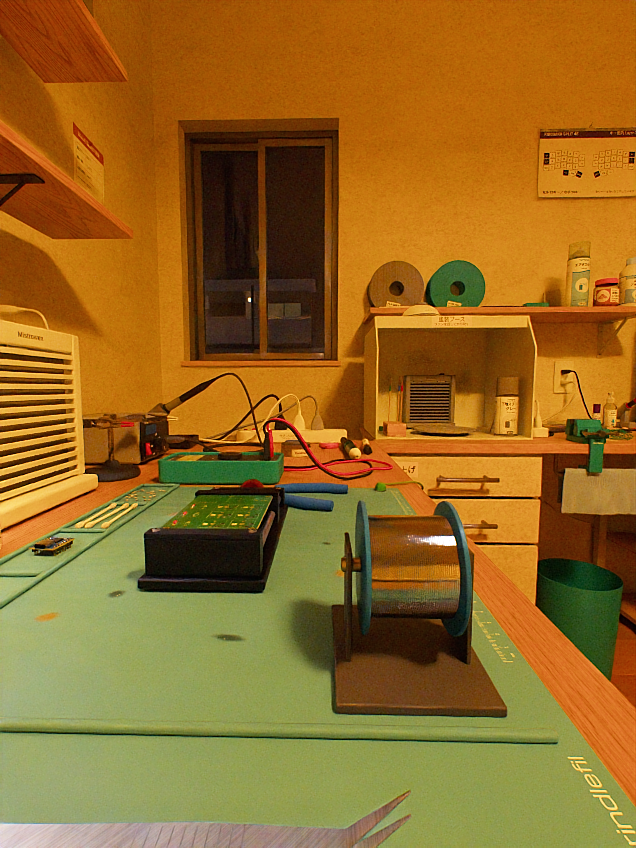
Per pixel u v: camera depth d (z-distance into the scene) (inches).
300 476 22.29
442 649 7.08
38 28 29.93
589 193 60.84
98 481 20.88
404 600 6.32
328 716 5.84
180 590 9.48
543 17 59.39
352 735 5.42
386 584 6.27
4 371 14.28
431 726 5.50
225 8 60.38
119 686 6.43
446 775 4.95
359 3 59.86
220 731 5.47
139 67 57.20
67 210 30.48
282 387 65.00
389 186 61.96
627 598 63.79
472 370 57.05
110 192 49.49
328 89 60.98
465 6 59.53
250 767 5.05
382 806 4.29
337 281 66.25
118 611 8.59
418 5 59.68
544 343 63.38
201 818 4.45
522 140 60.91
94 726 5.52
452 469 41.94
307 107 61.28
